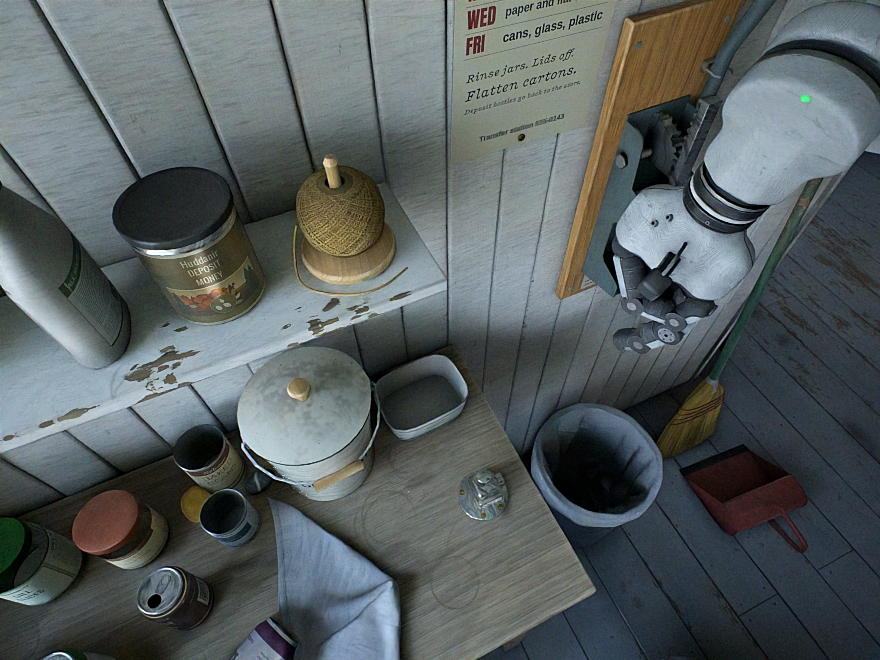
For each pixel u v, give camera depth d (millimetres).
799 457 1846
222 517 896
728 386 2005
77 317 492
